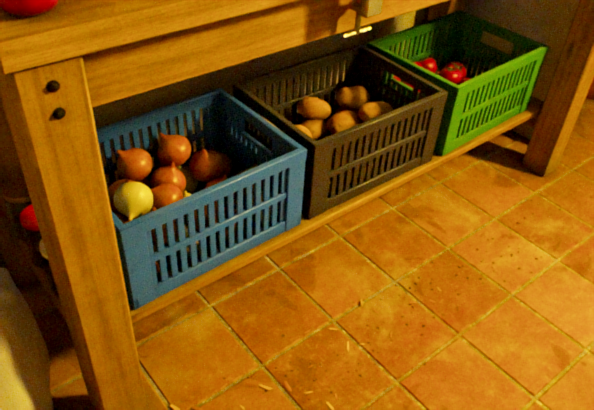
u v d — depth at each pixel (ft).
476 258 5.089
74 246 2.669
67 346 4.169
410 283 4.819
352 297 4.670
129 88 2.535
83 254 2.726
